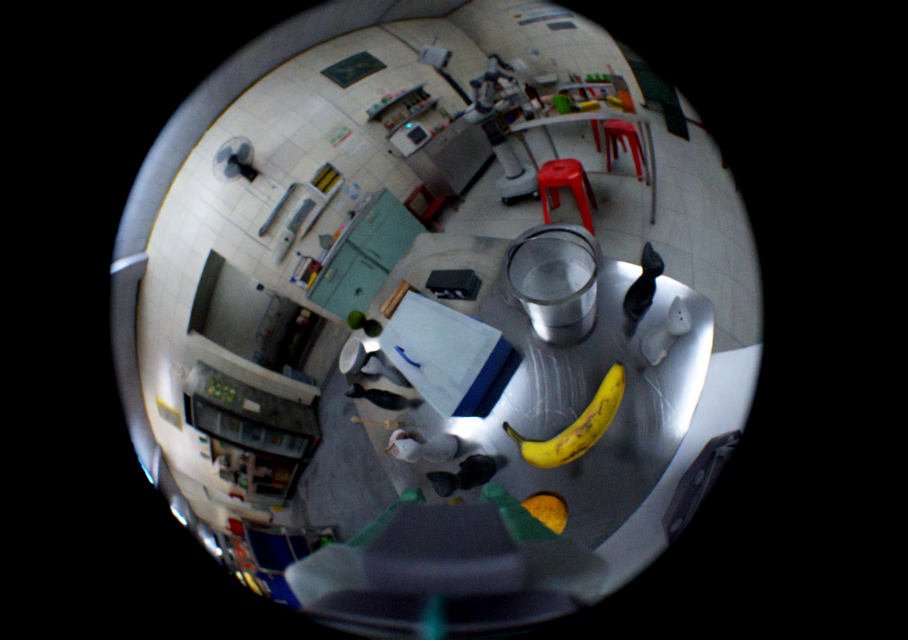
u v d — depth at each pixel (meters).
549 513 0.129
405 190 2.152
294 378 2.308
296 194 1.469
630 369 0.171
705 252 0.318
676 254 0.515
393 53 1.043
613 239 0.864
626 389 0.165
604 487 0.120
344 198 1.624
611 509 0.091
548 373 0.250
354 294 1.822
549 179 0.836
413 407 0.377
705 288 0.325
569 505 0.135
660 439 0.097
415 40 0.942
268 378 1.828
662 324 0.125
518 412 0.251
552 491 0.162
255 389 1.694
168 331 0.742
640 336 0.175
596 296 0.244
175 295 0.790
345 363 0.569
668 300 0.153
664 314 0.154
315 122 1.205
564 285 0.288
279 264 1.615
